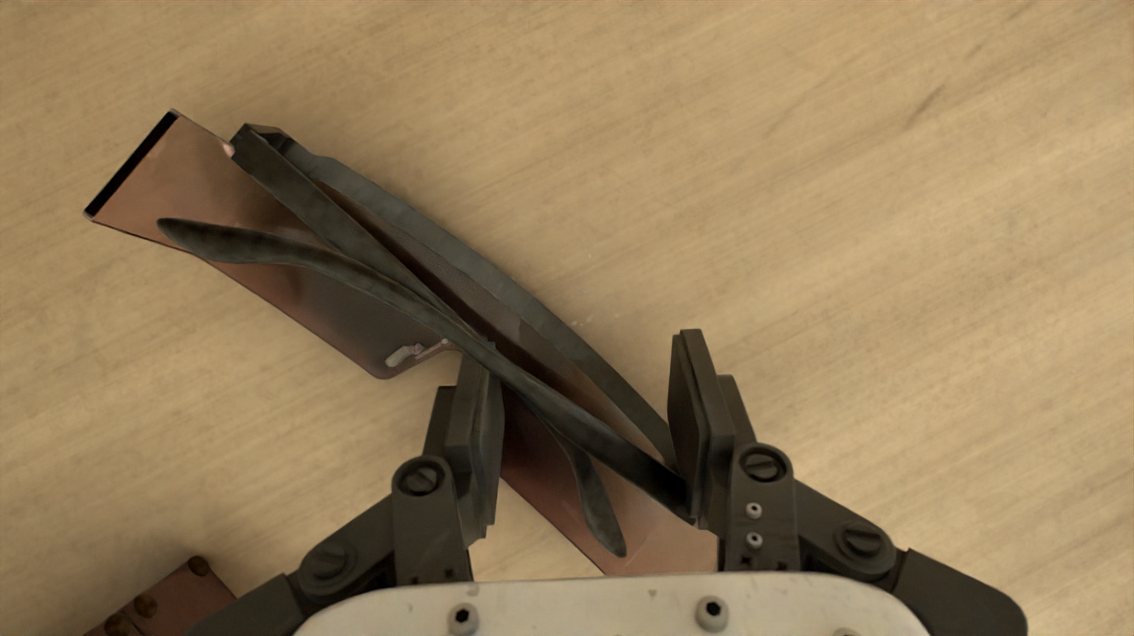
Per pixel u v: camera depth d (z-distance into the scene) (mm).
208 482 184
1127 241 198
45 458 181
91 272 181
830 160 192
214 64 181
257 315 183
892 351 194
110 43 180
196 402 183
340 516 186
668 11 188
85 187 180
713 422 127
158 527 183
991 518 197
